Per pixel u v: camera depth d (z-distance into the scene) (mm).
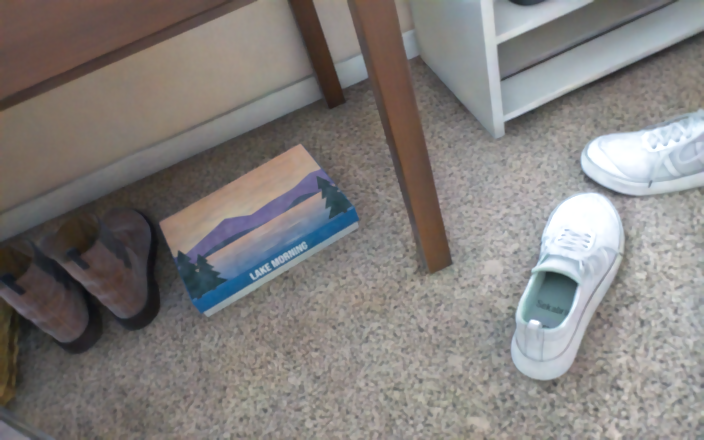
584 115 1069
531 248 914
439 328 865
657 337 777
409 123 714
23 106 1097
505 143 1073
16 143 1137
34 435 656
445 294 899
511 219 960
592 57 1104
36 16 495
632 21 1206
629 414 725
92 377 963
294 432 816
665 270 836
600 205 865
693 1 1136
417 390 812
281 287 986
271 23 1159
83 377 967
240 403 866
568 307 803
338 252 1005
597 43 1126
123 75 1124
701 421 700
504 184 1011
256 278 977
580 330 781
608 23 1156
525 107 1066
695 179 898
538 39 1178
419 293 912
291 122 1270
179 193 1209
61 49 518
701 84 1048
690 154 875
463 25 989
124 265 953
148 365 950
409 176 772
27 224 1245
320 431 808
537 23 955
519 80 1113
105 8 509
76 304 971
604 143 933
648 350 769
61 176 1214
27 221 1240
